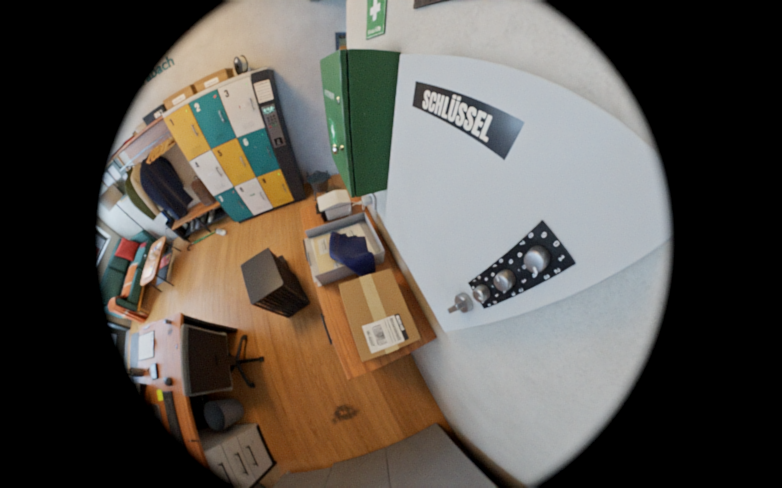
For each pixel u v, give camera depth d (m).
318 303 1.521
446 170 0.199
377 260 0.776
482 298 0.184
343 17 0.852
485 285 0.194
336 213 0.935
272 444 0.662
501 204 0.142
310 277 1.665
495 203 0.148
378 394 1.092
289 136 1.833
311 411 0.939
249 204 1.842
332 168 2.586
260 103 1.047
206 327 0.898
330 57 0.270
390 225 0.473
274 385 1.015
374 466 0.572
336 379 1.140
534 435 0.167
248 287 0.969
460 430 0.694
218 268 1.579
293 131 1.806
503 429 0.286
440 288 0.317
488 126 0.119
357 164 0.481
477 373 0.403
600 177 0.052
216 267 1.582
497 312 0.184
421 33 0.178
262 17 0.528
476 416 0.454
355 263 0.683
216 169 1.229
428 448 0.635
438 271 0.305
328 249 0.775
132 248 0.943
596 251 0.065
